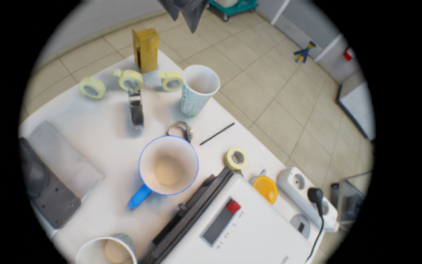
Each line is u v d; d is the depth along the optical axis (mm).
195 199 267
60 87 1090
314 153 1497
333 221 347
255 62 1804
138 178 315
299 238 250
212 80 343
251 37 2018
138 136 348
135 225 281
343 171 1527
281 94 1701
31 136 271
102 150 317
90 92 341
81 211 265
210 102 437
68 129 313
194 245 209
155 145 254
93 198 279
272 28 2327
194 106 347
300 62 2129
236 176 268
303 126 1600
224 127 416
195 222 229
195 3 236
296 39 2288
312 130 1619
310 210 358
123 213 284
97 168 301
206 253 208
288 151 1413
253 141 423
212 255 209
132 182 309
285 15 2159
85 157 302
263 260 222
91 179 278
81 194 263
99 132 329
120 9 1305
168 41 1568
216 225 226
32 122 294
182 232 218
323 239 1161
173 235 214
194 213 232
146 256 241
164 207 307
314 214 356
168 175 328
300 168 1376
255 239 232
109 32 1405
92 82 311
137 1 1365
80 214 262
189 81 358
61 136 291
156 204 305
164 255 200
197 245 210
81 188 267
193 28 308
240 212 243
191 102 335
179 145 270
